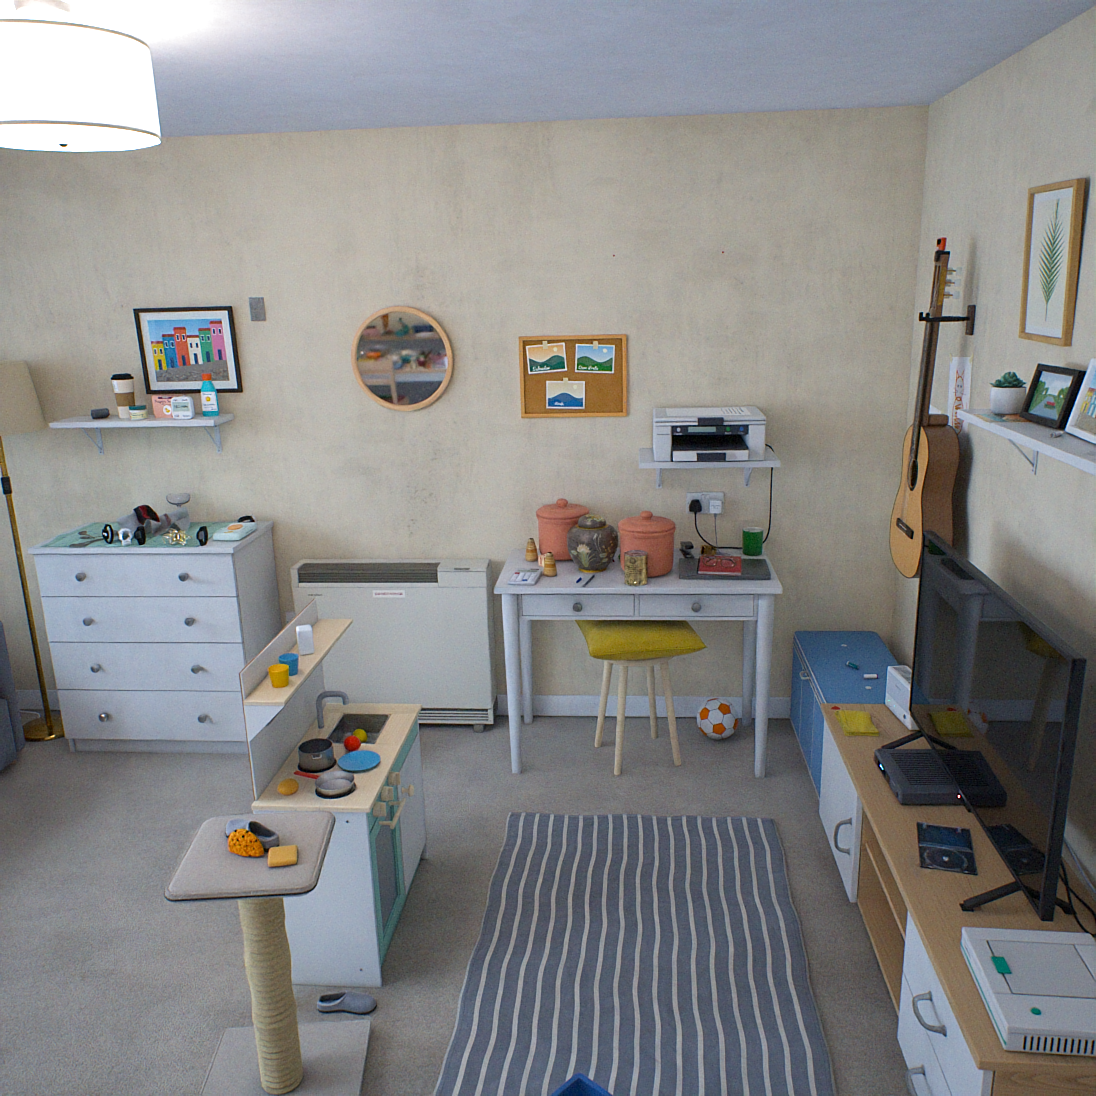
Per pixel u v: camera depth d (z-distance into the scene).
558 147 3.530
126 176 3.685
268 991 2.110
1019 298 2.604
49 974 2.639
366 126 3.519
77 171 3.696
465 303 3.706
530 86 2.887
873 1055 2.288
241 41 2.277
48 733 4.051
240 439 3.925
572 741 3.897
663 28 2.264
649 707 3.851
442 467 3.886
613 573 3.559
